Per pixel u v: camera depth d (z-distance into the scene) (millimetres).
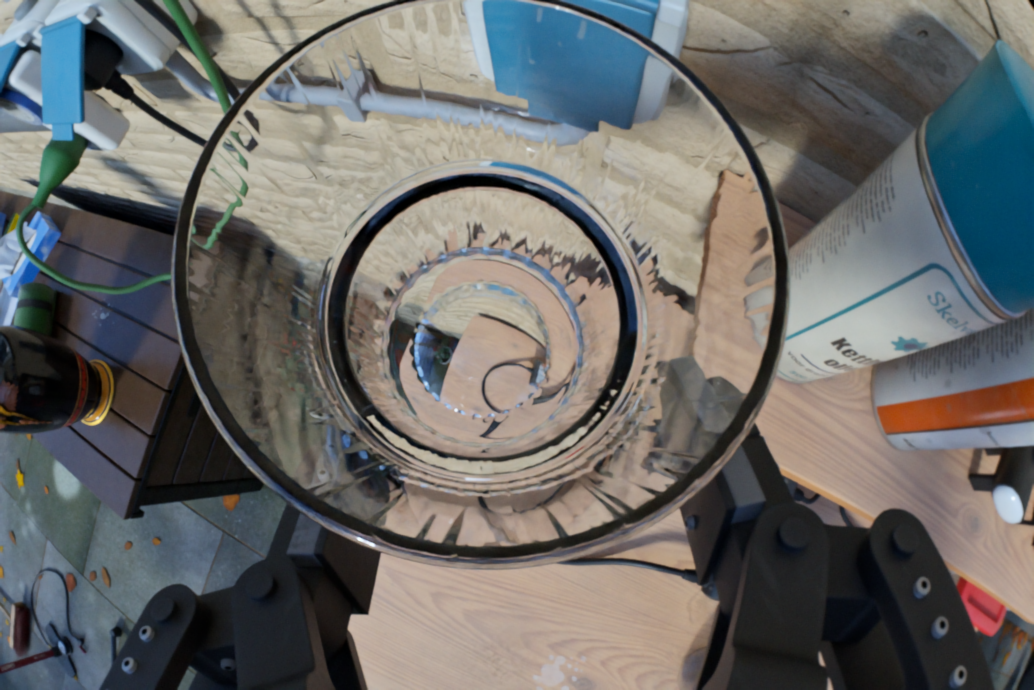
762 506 50
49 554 1779
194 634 67
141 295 940
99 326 975
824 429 174
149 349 914
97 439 940
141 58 237
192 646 67
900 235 70
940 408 104
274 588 67
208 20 256
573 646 391
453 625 429
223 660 69
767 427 186
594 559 390
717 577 59
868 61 75
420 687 430
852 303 104
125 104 446
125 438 912
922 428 121
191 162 608
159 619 67
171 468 1017
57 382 756
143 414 902
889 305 86
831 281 113
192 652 66
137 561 1602
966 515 120
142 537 1602
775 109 138
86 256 1024
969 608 170
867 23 61
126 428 914
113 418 929
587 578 396
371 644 451
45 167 314
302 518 80
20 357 680
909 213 63
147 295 934
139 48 223
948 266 54
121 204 1180
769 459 58
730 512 52
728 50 126
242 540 1469
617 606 383
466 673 418
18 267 1067
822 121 123
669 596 368
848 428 168
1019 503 66
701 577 63
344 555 80
